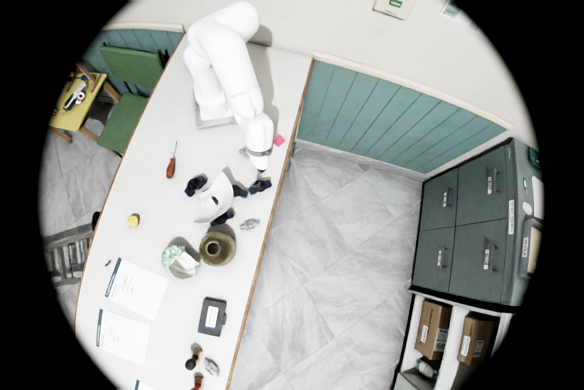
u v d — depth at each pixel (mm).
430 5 606
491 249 1017
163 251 684
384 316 1615
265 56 934
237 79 437
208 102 770
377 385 1502
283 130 864
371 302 1631
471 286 1082
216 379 666
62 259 1285
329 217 1745
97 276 702
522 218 890
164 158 808
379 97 1096
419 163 1607
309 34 861
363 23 755
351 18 749
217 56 393
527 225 849
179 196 783
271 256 1652
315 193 1777
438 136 1248
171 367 662
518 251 854
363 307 1620
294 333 1550
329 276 1651
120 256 724
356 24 767
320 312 1593
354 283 1653
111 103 1822
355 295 1635
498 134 1054
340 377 1502
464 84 862
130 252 730
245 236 770
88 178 1669
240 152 816
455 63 785
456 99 942
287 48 957
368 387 1495
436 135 1245
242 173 817
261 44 965
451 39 696
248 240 768
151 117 839
